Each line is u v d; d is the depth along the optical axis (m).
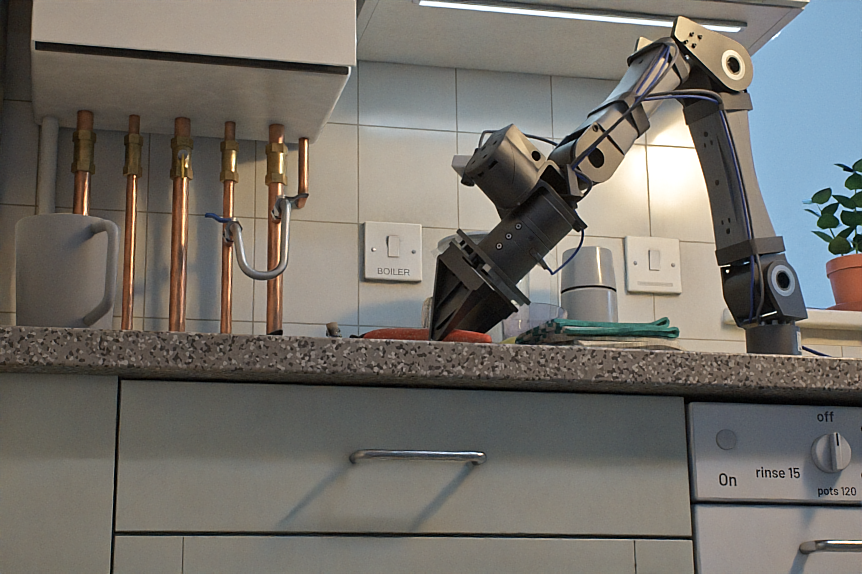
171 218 2.174
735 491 1.652
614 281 2.180
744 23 2.179
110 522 1.499
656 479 1.639
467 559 1.571
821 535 1.667
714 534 1.639
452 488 1.585
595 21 2.170
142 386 1.537
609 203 2.337
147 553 1.500
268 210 2.129
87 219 1.624
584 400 1.641
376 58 2.290
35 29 1.868
